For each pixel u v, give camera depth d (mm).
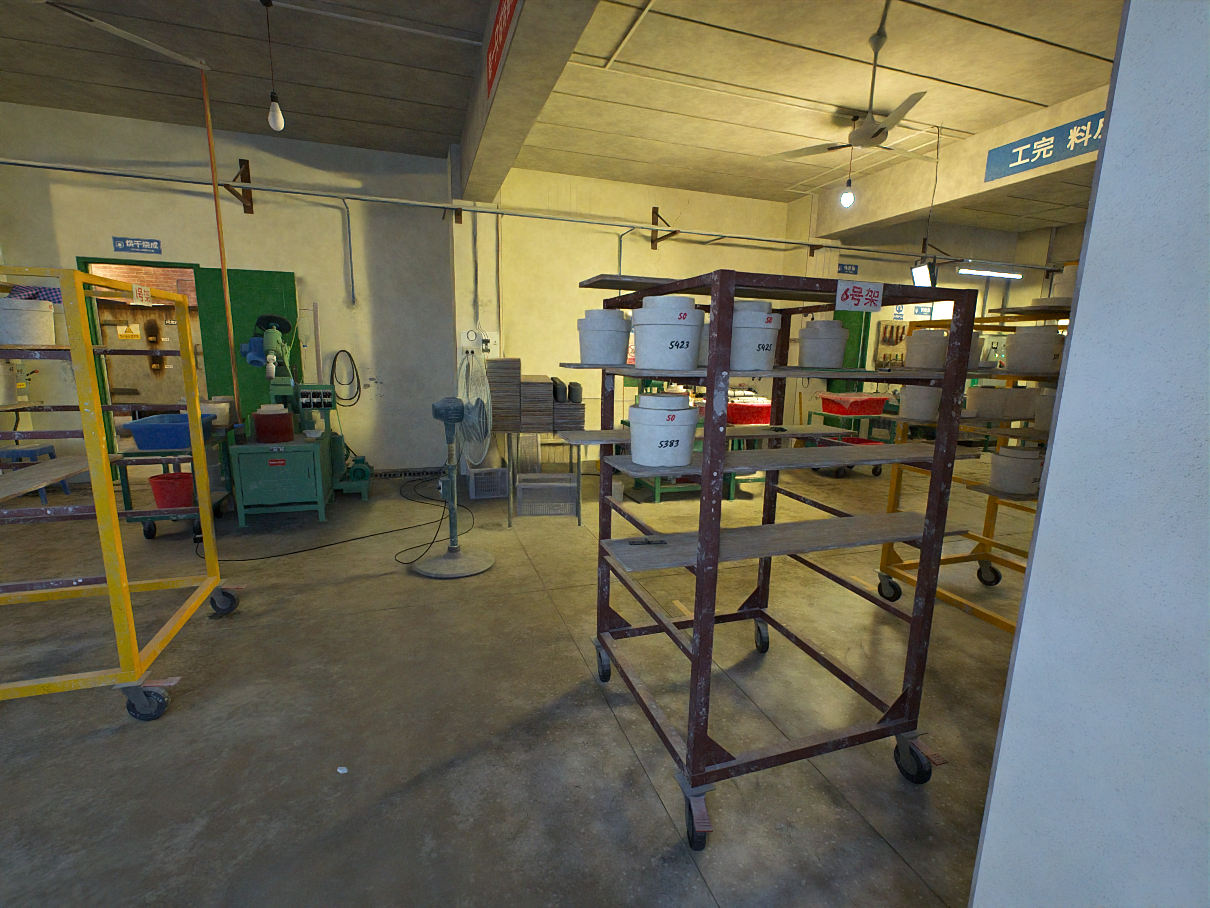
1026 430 2338
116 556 1844
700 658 1438
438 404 3227
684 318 1339
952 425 1576
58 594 2524
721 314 1276
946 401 1578
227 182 4707
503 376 3909
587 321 1812
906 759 1758
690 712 1495
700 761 1502
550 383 3942
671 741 1634
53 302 2317
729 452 1650
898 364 8162
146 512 2582
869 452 1704
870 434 8179
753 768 1570
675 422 1381
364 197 5057
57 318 2239
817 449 1738
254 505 4358
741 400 5037
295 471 4137
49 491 4938
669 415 1374
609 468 2132
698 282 1370
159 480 3699
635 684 1911
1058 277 2250
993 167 4701
